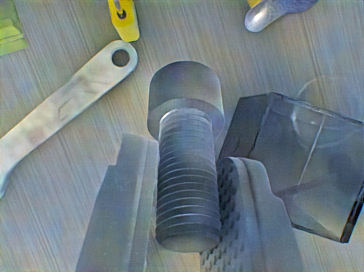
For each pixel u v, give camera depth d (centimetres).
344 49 25.3
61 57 24.2
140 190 7.1
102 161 25.4
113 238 6.1
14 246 25.8
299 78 25.4
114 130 25.1
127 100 24.9
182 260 26.7
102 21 24.1
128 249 6.0
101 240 6.0
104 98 24.8
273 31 24.8
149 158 8.0
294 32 24.9
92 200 25.7
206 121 10.6
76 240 26.0
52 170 25.2
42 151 25.0
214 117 10.8
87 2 23.9
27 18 23.8
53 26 23.9
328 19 24.9
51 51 24.2
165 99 10.2
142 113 25.1
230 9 24.5
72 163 25.2
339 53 25.3
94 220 6.3
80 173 25.4
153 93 11.0
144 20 24.2
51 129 24.0
